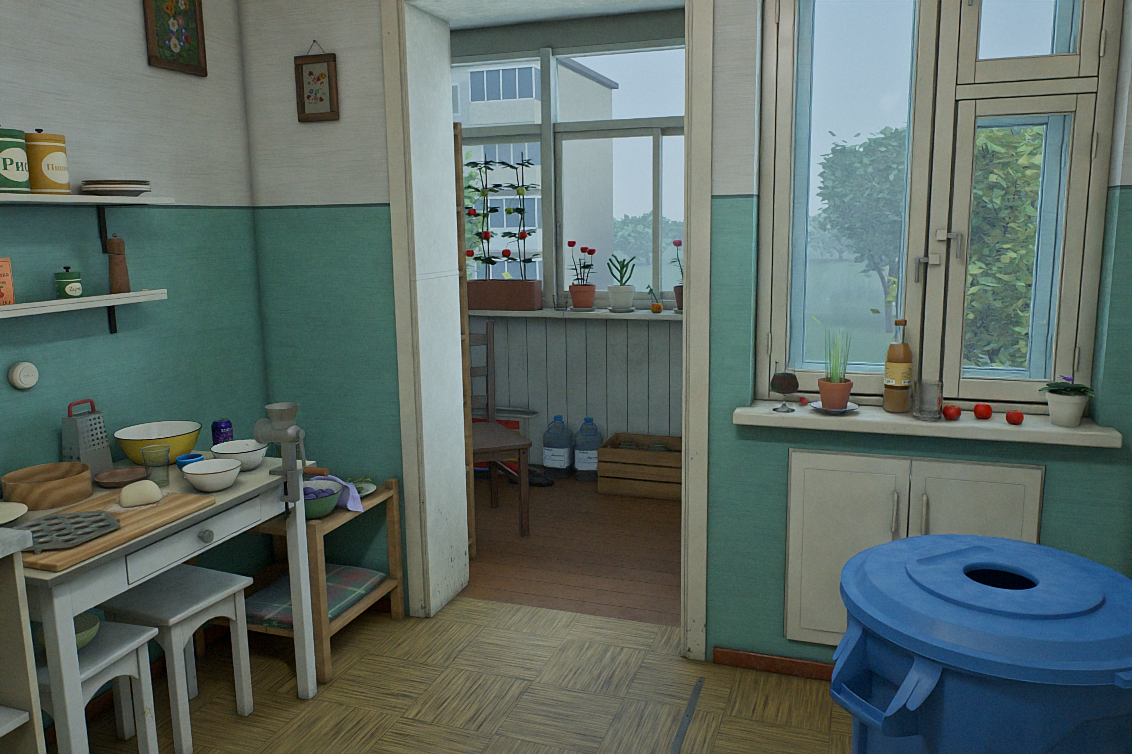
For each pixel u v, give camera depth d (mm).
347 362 3114
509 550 3811
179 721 2329
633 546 3836
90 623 2099
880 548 1827
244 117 3079
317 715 2552
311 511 2720
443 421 3200
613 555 3736
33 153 2162
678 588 3392
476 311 4821
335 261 3063
